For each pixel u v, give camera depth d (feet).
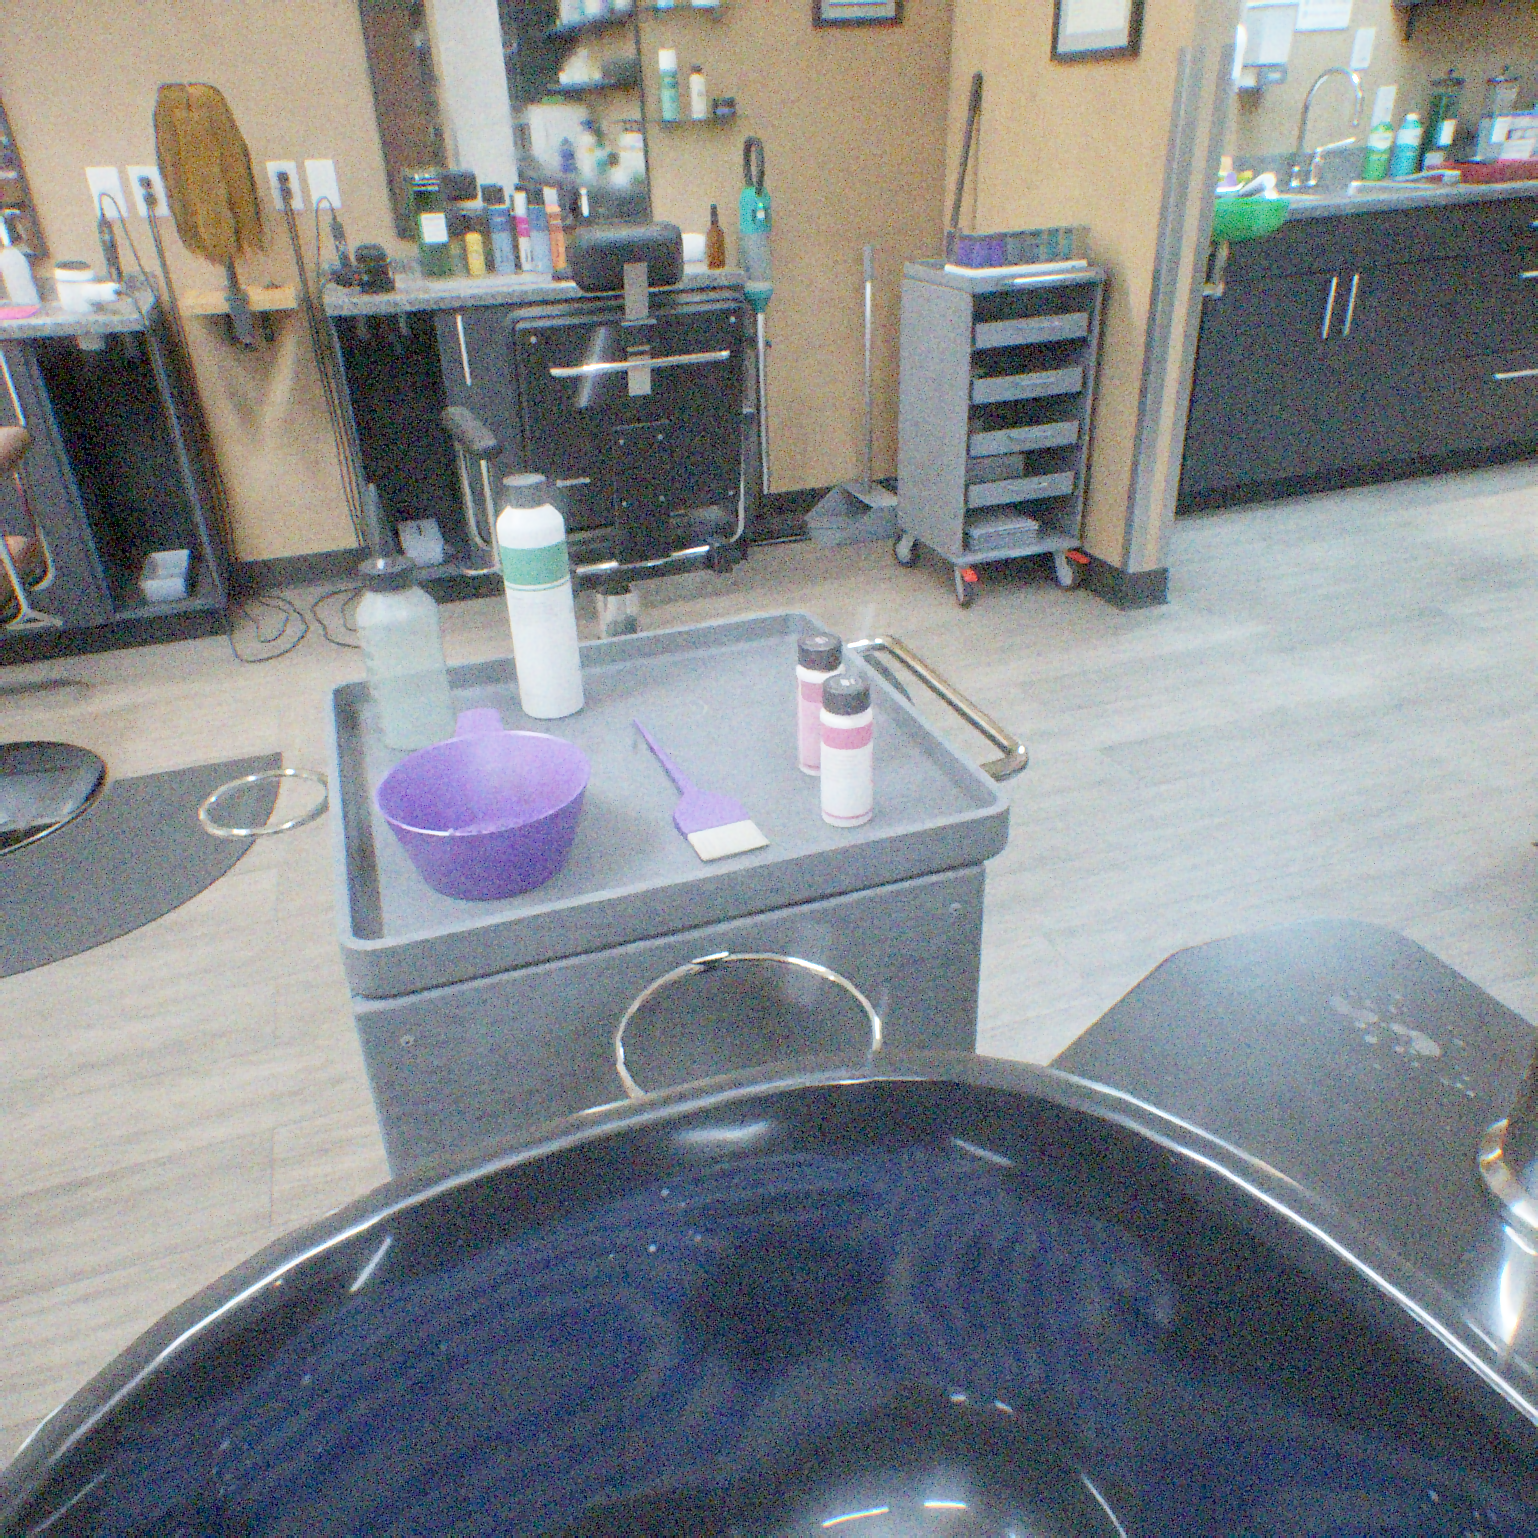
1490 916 6.779
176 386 10.645
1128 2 9.466
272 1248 1.274
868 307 12.321
